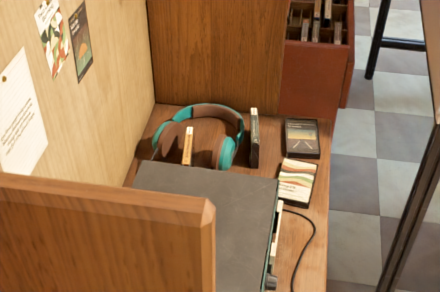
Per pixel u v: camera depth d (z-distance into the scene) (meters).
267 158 1.162
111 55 0.950
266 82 1.197
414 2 3.156
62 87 0.763
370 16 3.051
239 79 1.204
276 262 0.977
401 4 3.141
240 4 1.082
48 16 0.694
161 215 0.233
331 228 2.010
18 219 0.250
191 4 1.100
